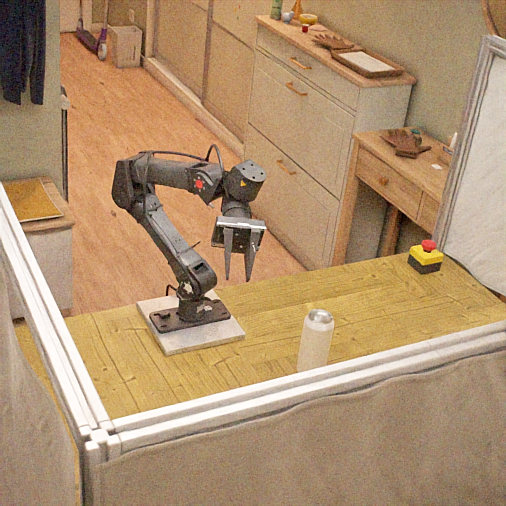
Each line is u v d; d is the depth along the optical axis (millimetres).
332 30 3513
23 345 1769
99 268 3427
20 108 2944
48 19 2822
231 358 1810
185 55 5192
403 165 2743
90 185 4073
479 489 978
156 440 697
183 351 1805
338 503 847
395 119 3111
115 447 678
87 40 5897
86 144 4494
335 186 3235
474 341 860
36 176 3117
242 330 1876
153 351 1801
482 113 2106
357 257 3414
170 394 1685
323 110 3225
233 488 755
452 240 2298
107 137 4606
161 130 4774
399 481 883
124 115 4915
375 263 2238
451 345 861
